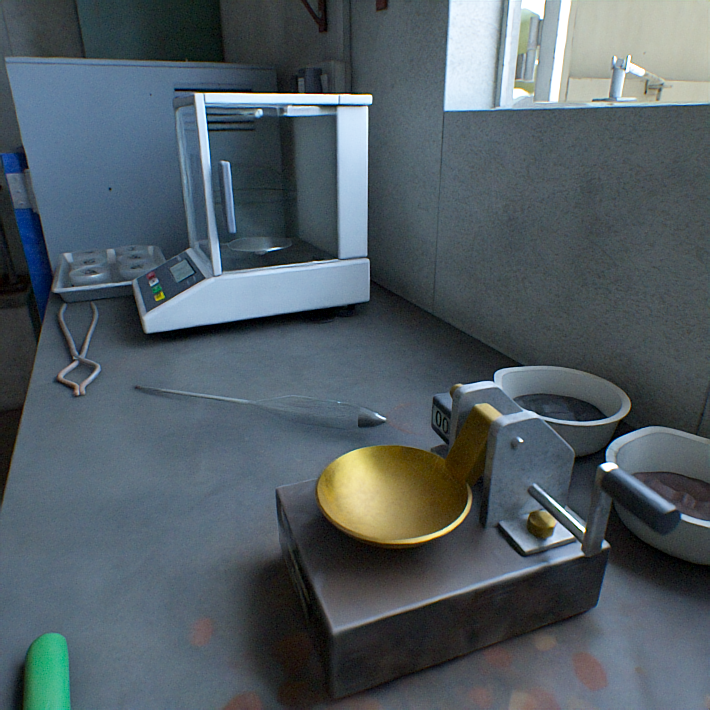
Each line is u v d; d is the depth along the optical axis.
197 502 0.448
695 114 0.451
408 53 0.826
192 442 0.532
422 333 0.797
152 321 0.733
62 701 0.278
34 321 2.325
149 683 0.304
